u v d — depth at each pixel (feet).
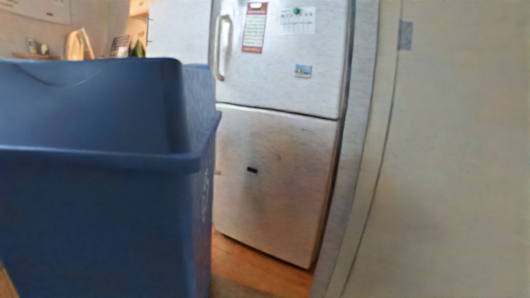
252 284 3.161
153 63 1.165
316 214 3.085
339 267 2.028
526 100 1.146
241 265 3.525
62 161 1.158
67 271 1.496
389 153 1.643
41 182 1.256
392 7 1.397
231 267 3.464
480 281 1.433
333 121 2.766
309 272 3.437
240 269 3.439
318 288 2.154
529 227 1.251
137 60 1.175
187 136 1.289
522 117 1.166
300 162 3.054
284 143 3.115
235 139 3.502
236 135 3.478
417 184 1.569
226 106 3.469
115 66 1.146
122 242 1.427
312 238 3.188
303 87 2.828
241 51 3.146
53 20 6.664
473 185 1.355
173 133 1.245
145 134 1.209
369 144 1.703
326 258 2.043
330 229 1.969
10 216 1.313
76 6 7.132
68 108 1.149
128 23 7.503
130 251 1.454
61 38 6.993
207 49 3.520
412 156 1.556
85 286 1.554
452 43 1.264
